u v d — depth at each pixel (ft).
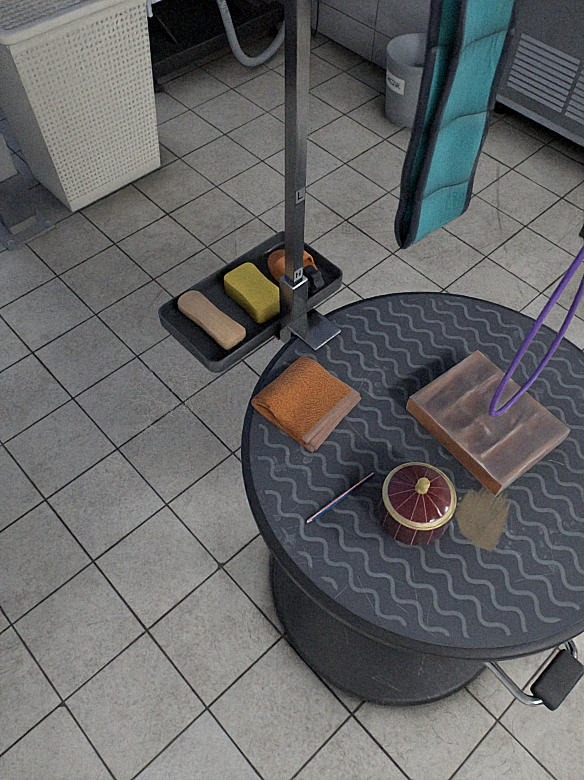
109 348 6.004
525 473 3.057
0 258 6.635
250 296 3.739
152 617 4.656
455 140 2.112
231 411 5.634
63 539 4.974
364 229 6.929
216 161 7.543
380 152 7.667
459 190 2.288
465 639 2.635
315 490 2.997
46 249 6.713
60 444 5.436
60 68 5.861
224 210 7.074
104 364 5.902
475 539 2.871
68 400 5.681
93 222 6.947
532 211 7.115
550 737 4.254
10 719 4.281
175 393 5.733
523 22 7.094
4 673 4.438
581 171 7.507
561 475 3.053
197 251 6.719
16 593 4.741
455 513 2.940
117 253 6.691
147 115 6.886
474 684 4.429
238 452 5.410
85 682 4.411
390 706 4.347
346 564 2.804
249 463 3.078
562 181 7.404
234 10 8.808
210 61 8.725
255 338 3.623
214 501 5.162
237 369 5.885
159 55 8.093
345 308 3.626
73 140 6.453
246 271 3.849
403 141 7.789
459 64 1.833
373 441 3.145
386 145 7.743
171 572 4.840
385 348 3.463
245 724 4.279
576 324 6.222
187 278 6.506
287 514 2.929
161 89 8.299
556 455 3.112
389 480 2.824
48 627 4.610
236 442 5.463
